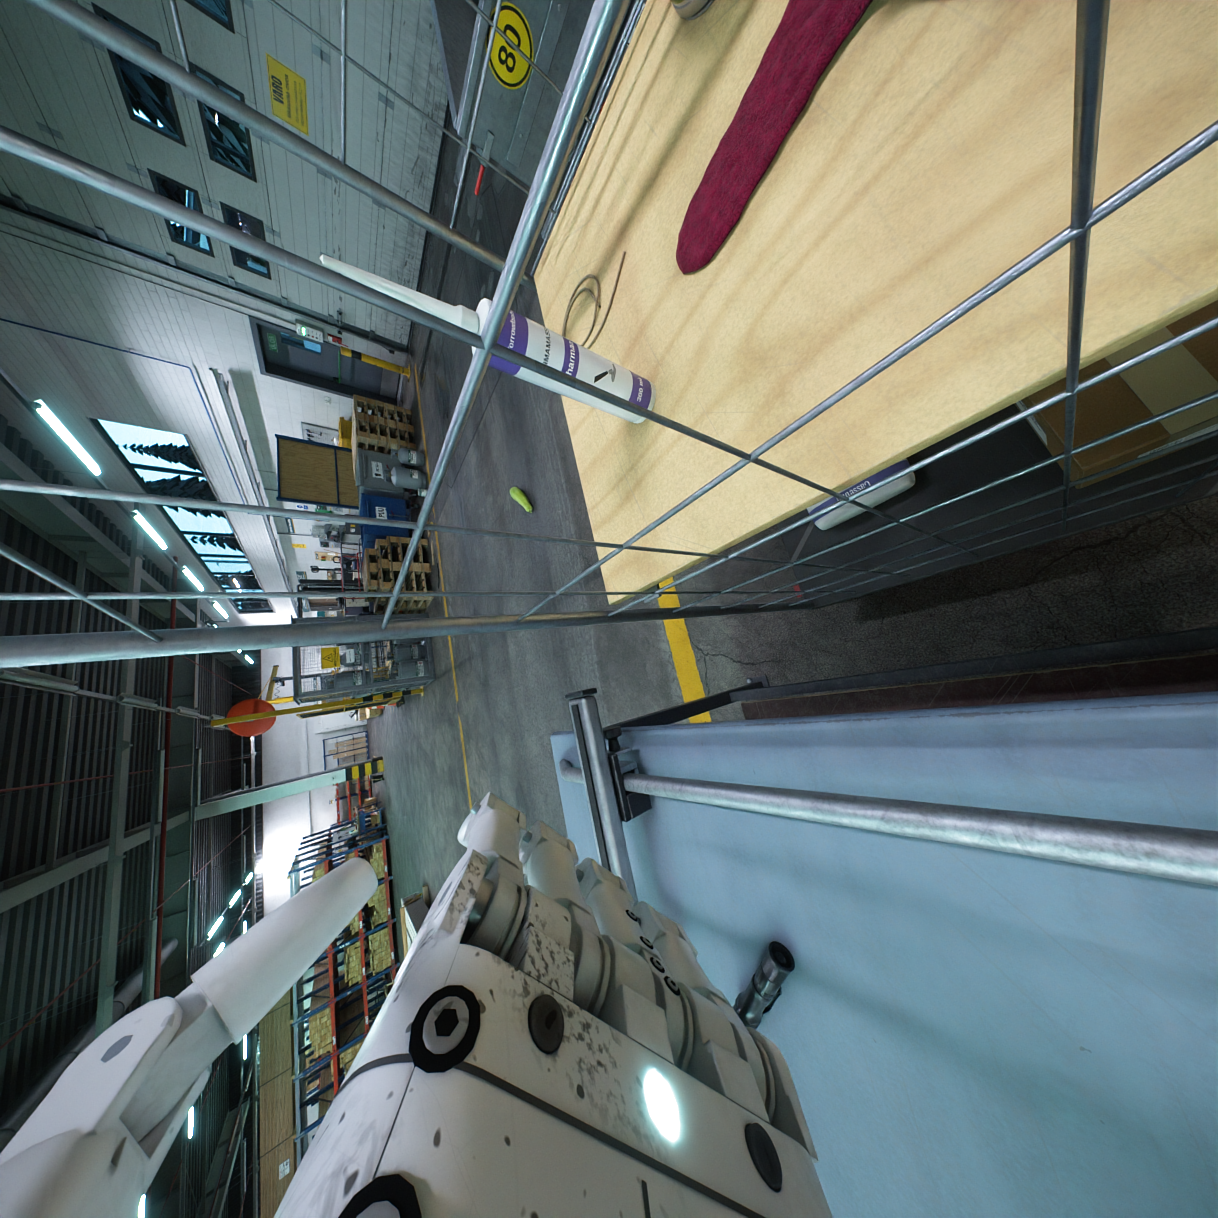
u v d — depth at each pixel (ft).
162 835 28.053
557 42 3.567
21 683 13.731
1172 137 0.553
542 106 3.949
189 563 36.394
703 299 1.234
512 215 9.035
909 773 0.993
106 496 0.418
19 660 0.762
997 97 0.690
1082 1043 0.777
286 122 12.144
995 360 0.707
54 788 20.777
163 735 34.802
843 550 2.999
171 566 36.250
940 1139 0.975
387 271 16.623
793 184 0.988
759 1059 0.227
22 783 19.303
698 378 1.265
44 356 17.215
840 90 0.892
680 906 1.703
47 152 0.192
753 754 1.366
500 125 4.014
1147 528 2.222
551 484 8.077
